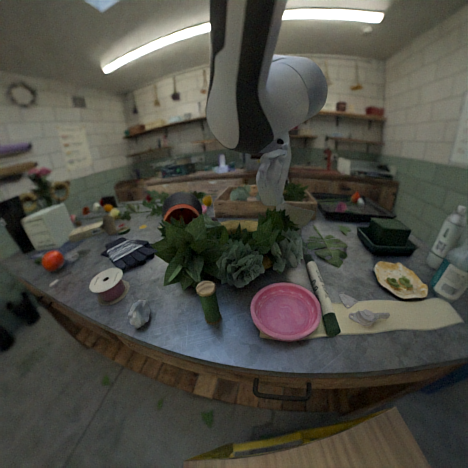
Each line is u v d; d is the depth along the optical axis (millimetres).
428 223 1104
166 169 2161
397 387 316
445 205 897
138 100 2163
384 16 613
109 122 2085
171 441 534
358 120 1723
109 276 347
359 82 1416
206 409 693
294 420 601
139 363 753
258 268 312
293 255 322
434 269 304
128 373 853
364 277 337
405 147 1311
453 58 493
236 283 306
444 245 272
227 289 360
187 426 608
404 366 155
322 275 366
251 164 1937
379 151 1829
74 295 344
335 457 129
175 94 1957
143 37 991
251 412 669
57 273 429
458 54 449
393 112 1366
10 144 861
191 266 326
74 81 1292
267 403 571
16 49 520
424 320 204
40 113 1094
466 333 150
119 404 669
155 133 2428
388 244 398
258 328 246
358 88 1436
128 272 428
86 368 831
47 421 473
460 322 170
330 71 1495
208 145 2395
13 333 932
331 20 820
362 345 206
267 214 445
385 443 123
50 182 706
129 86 1955
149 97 2120
